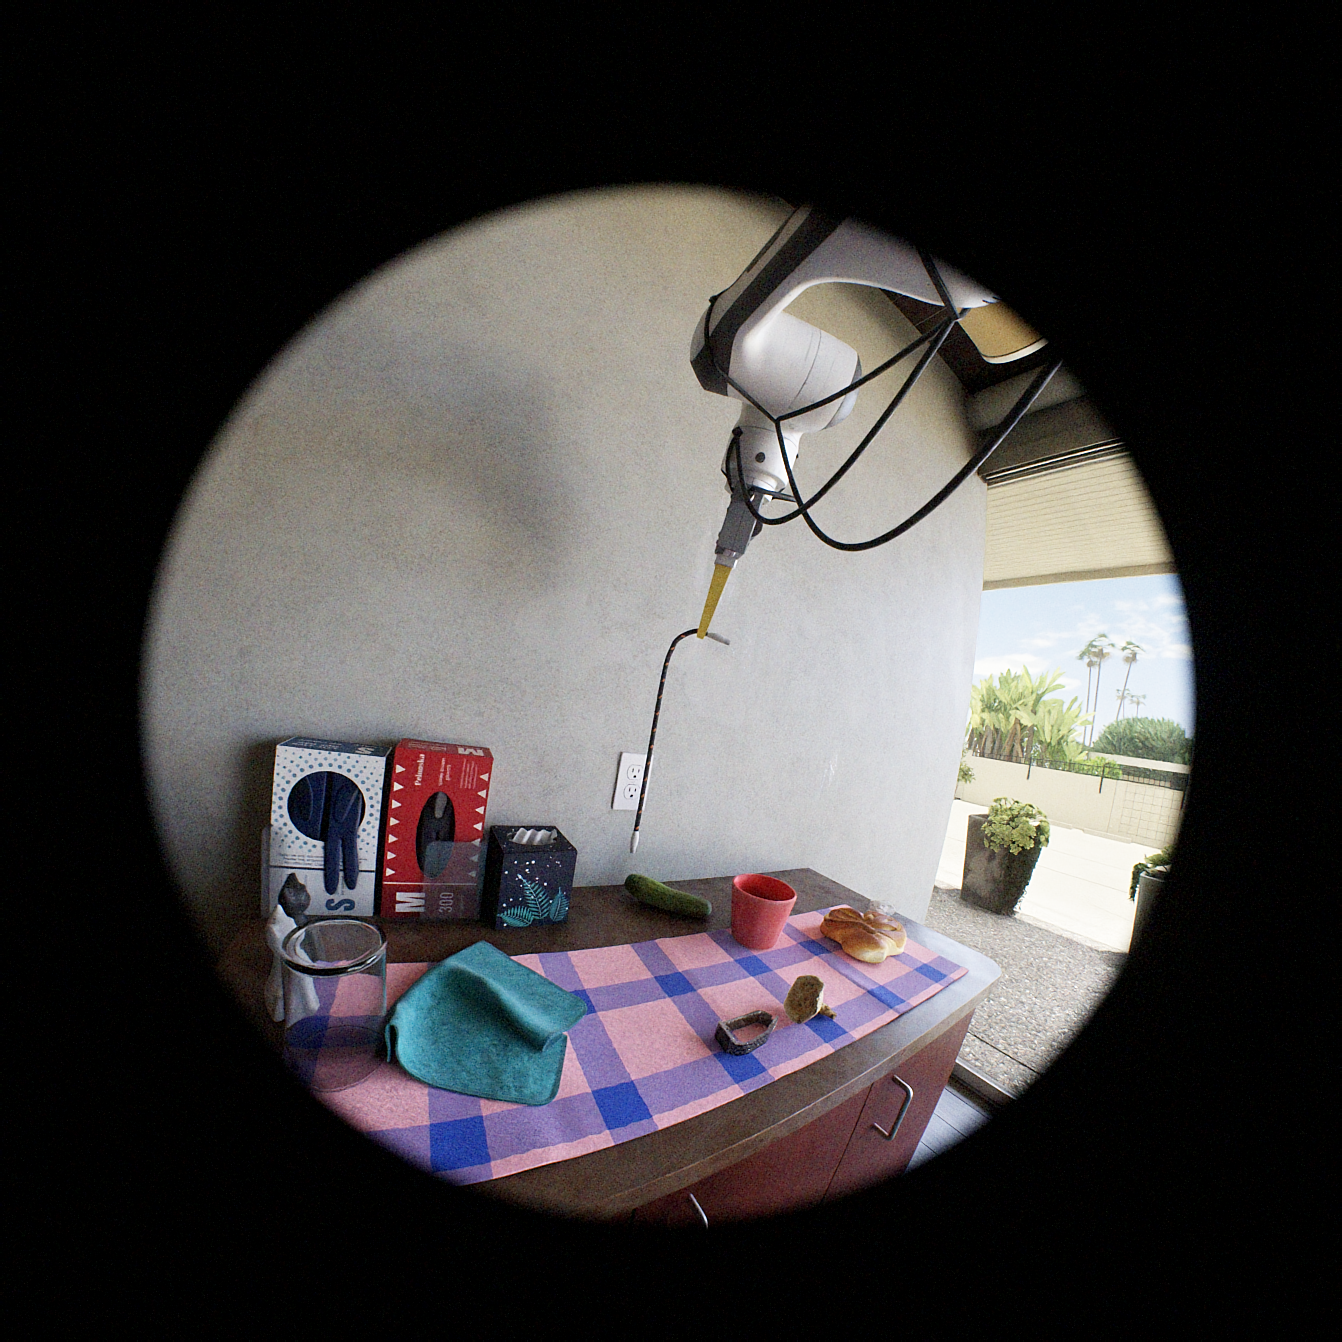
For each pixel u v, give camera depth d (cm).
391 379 52.5
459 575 61.1
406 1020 33.2
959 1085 117.2
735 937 64.1
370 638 55.8
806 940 66.6
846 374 34.3
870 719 114.5
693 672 83.6
